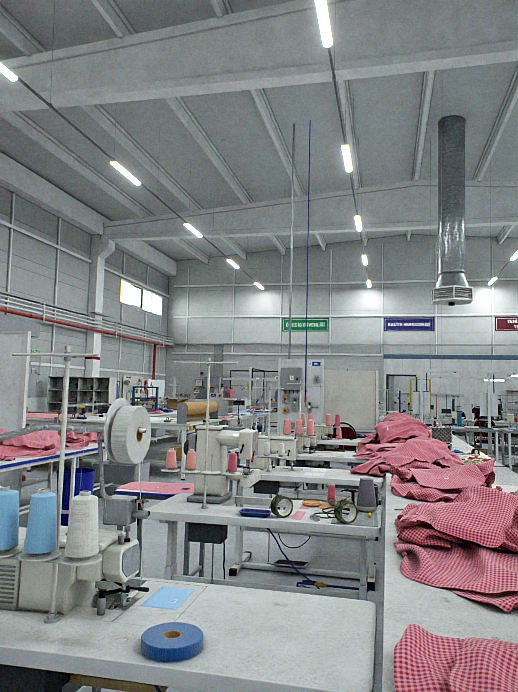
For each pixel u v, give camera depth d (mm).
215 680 1260
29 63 10611
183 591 1762
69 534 1429
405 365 21243
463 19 8945
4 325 14912
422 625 1455
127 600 1673
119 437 1604
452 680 1094
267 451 4322
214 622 1536
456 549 2045
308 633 1481
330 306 25132
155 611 1603
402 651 1203
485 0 8897
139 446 1681
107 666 1318
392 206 17913
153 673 1292
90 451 5836
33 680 1413
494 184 17222
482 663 1126
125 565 1604
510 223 17141
